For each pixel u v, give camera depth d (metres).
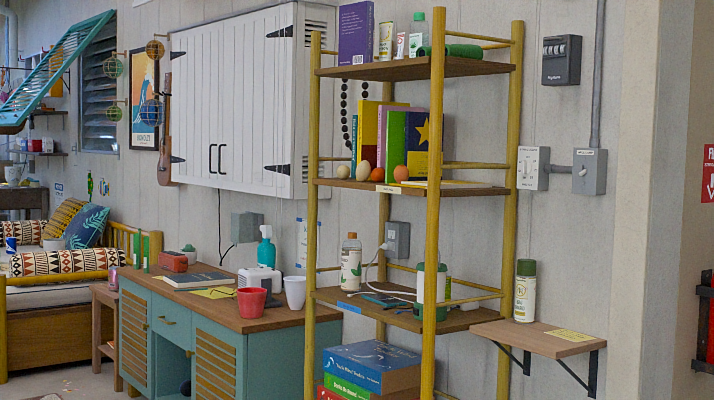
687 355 1.869
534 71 1.989
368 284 2.367
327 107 2.749
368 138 2.228
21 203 6.122
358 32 2.213
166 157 3.864
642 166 1.720
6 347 3.726
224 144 3.070
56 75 4.537
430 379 1.892
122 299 3.507
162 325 3.110
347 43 2.253
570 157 1.901
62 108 5.856
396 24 2.457
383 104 2.252
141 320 3.304
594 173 1.791
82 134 5.512
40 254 3.931
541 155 1.932
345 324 2.745
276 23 2.716
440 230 2.309
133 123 4.502
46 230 5.151
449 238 2.277
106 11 4.784
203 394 2.780
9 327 3.781
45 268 3.902
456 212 2.249
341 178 2.266
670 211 1.769
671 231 1.778
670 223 1.773
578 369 1.899
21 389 3.647
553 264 1.955
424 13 2.109
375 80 2.418
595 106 1.813
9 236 5.221
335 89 2.756
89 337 4.031
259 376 2.561
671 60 1.721
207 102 3.215
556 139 1.936
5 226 5.222
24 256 3.884
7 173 6.151
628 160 1.749
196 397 2.833
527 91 2.011
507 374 2.067
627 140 1.750
